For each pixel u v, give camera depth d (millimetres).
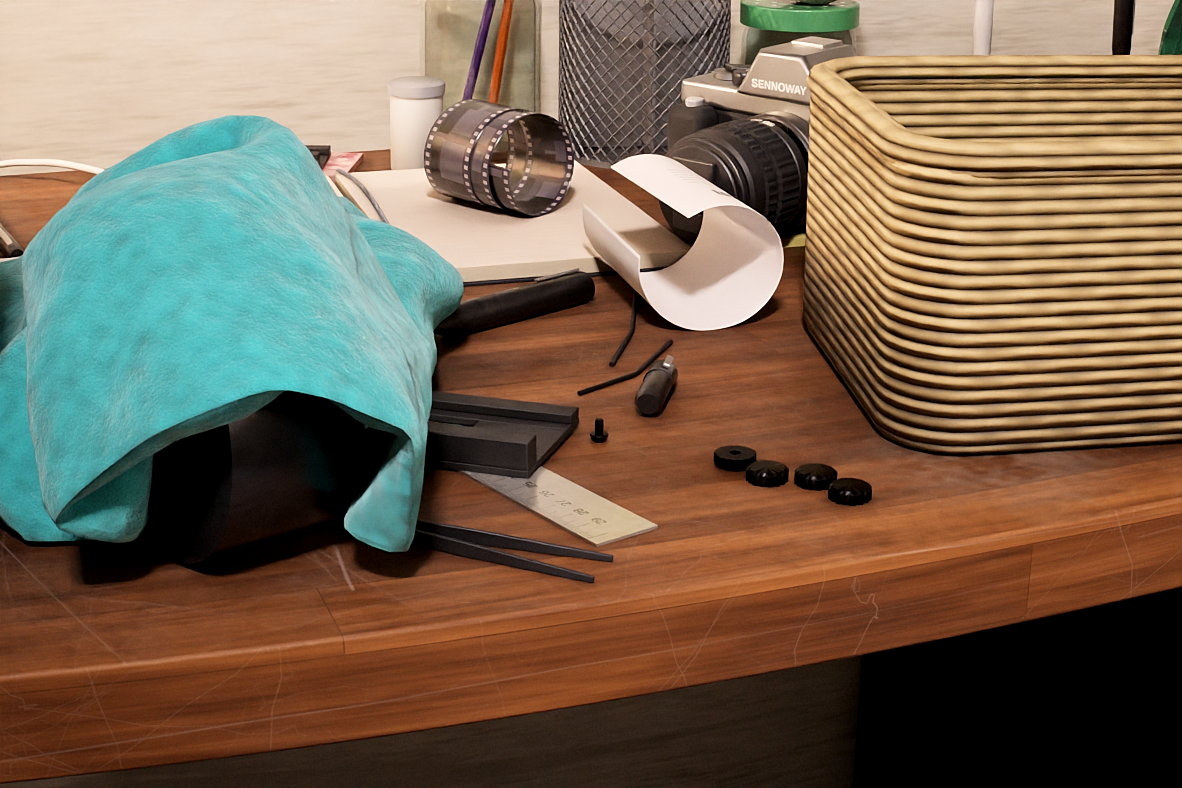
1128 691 1083
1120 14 1106
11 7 1126
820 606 625
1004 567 651
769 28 1204
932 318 705
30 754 533
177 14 1167
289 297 571
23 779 533
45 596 578
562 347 839
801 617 623
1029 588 657
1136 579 676
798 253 994
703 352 836
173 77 1174
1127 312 710
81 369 560
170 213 585
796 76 993
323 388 545
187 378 544
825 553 631
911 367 713
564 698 596
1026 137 883
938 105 873
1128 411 719
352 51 1214
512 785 1369
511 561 616
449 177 1023
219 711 553
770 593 616
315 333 562
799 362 824
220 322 557
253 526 586
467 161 1010
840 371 794
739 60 1316
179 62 1173
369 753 1320
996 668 1223
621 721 1392
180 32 1170
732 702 1426
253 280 573
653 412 753
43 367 565
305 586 597
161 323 558
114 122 1165
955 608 646
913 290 708
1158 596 1053
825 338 821
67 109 1152
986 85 875
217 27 1178
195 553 595
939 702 1296
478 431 695
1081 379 713
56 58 1143
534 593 598
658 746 1409
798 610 622
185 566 607
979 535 646
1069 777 1145
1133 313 710
